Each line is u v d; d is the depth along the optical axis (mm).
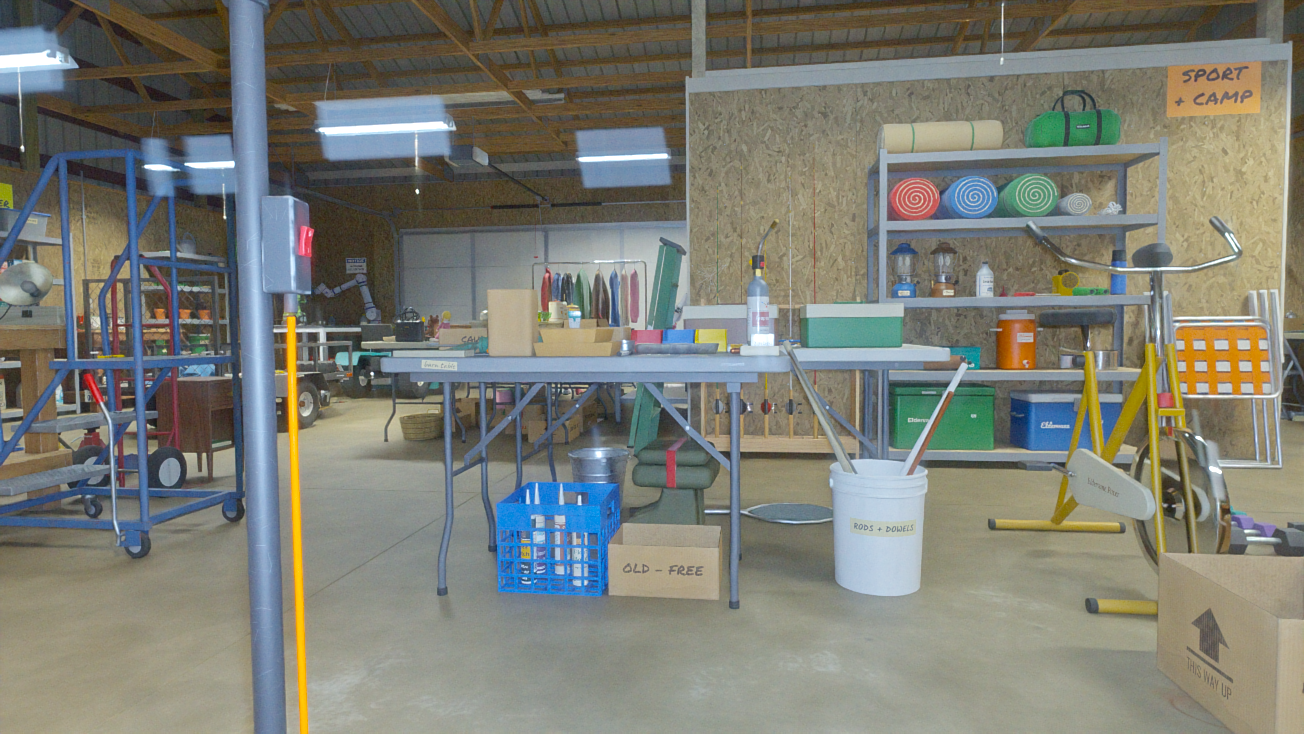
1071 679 1697
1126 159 4313
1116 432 2400
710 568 2207
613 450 3455
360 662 1816
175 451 3683
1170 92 4373
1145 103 4396
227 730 1511
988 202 4139
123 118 8757
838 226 4688
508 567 2375
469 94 7889
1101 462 2362
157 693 1669
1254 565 1704
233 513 3158
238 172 760
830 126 4665
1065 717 1533
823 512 3155
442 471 4265
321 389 6474
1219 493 1888
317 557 2663
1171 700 1599
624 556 2244
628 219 11415
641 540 2486
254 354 768
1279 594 1699
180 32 9106
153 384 3181
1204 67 4340
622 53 9168
